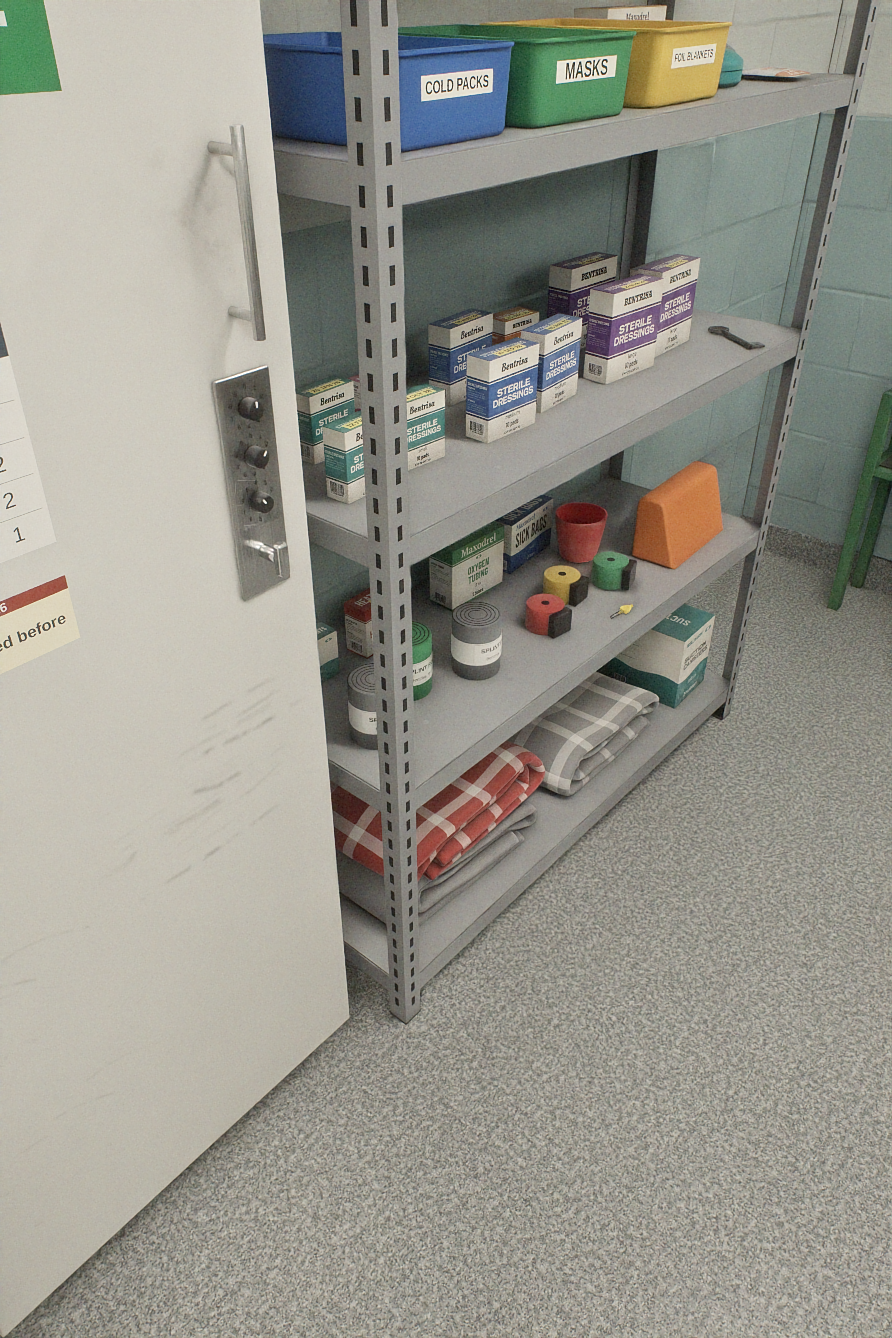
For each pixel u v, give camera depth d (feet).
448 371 5.285
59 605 3.124
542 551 6.970
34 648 3.115
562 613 5.991
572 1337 4.518
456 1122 5.333
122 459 3.103
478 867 6.252
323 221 4.938
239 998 4.663
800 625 9.382
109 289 2.866
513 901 6.589
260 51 2.956
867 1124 5.339
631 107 4.543
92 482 3.053
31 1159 3.994
